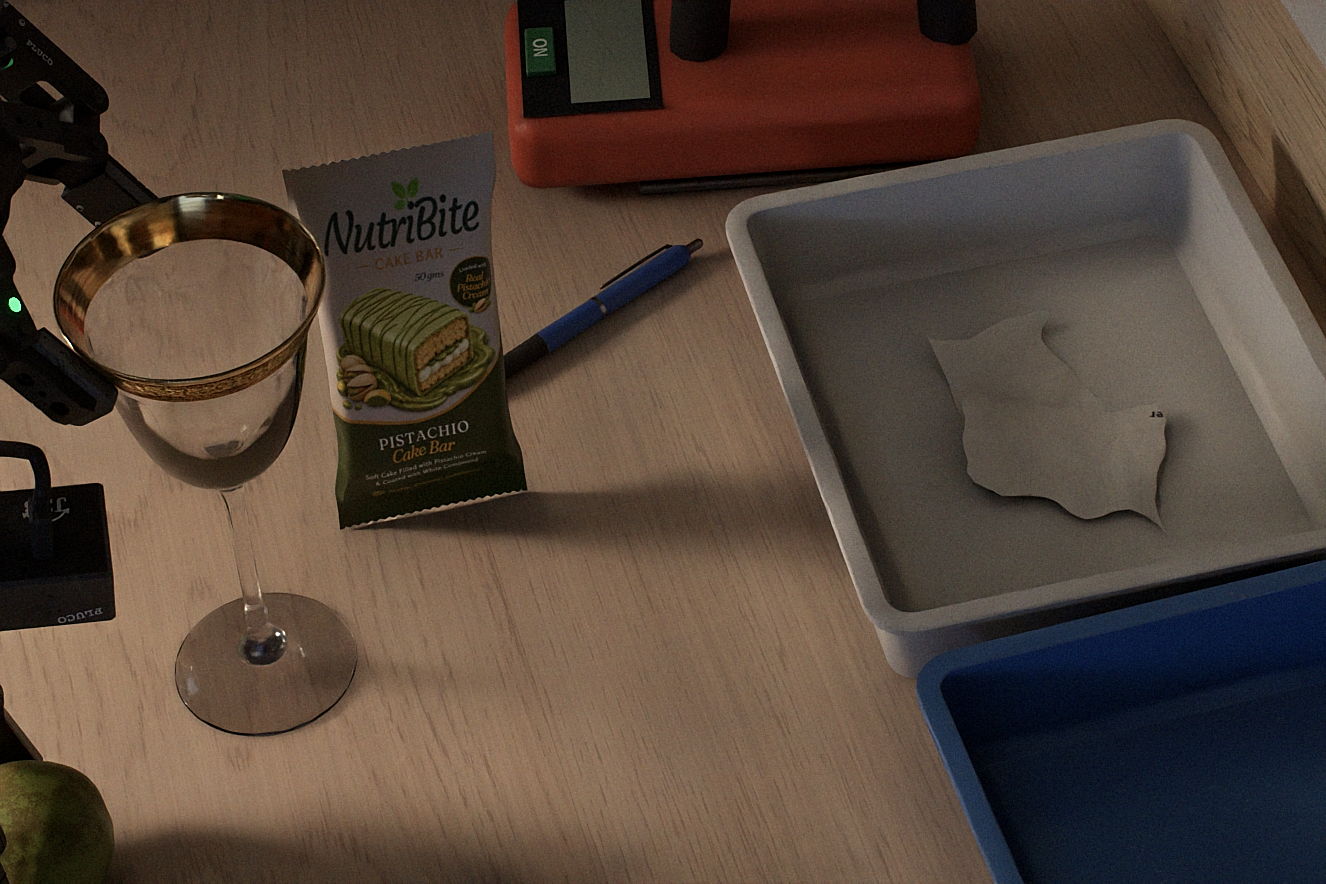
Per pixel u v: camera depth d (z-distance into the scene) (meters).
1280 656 1.182
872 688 1.200
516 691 1.208
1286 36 1.312
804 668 1.208
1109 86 1.434
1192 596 1.159
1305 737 1.169
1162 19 1.453
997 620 1.161
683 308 1.348
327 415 1.314
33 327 1.042
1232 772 1.160
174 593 1.250
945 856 1.145
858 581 1.172
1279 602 1.164
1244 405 1.287
